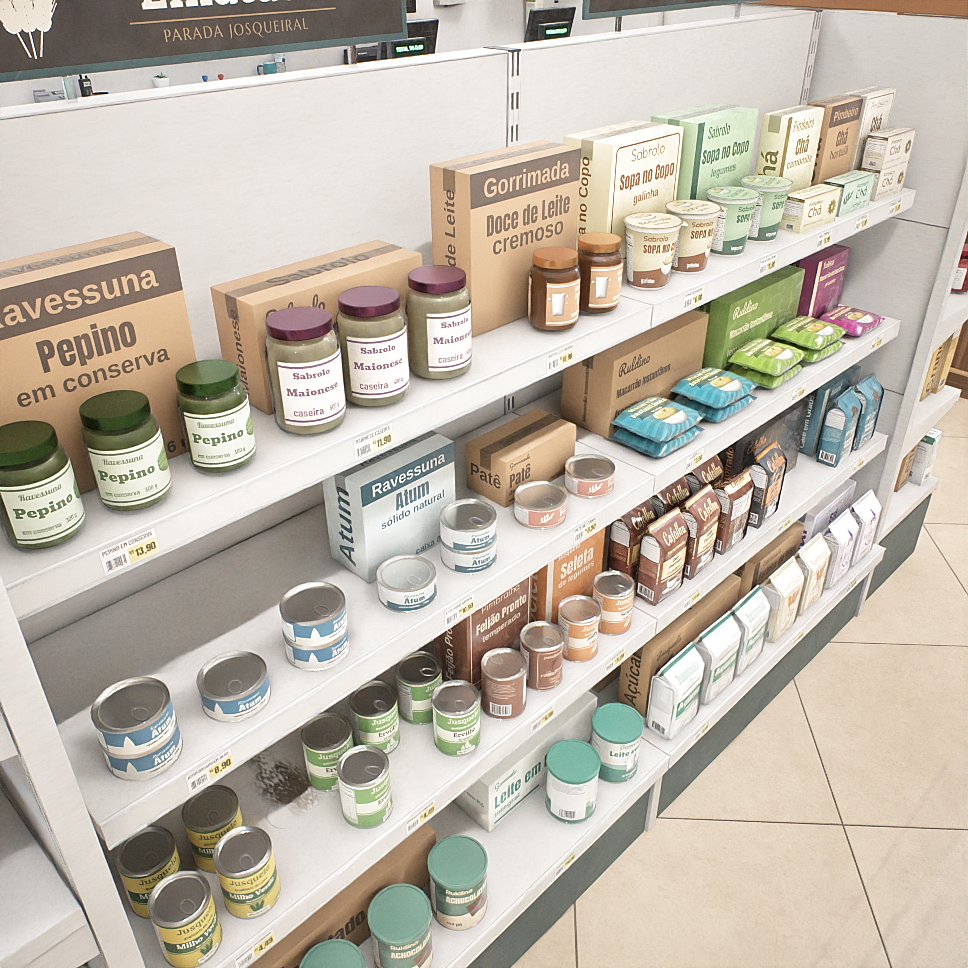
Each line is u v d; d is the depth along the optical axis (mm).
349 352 1071
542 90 1492
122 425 864
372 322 1051
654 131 1474
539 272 1272
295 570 1326
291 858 1256
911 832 1960
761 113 2004
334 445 1039
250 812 1321
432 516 1343
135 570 1275
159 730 985
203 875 1234
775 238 1694
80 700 1106
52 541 857
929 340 2137
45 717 762
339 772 1271
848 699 2296
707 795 2045
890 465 2330
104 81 4750
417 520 1321
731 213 1562
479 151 1443
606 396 1619
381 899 1418
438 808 1366
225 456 962
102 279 879
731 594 1994
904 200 1984
